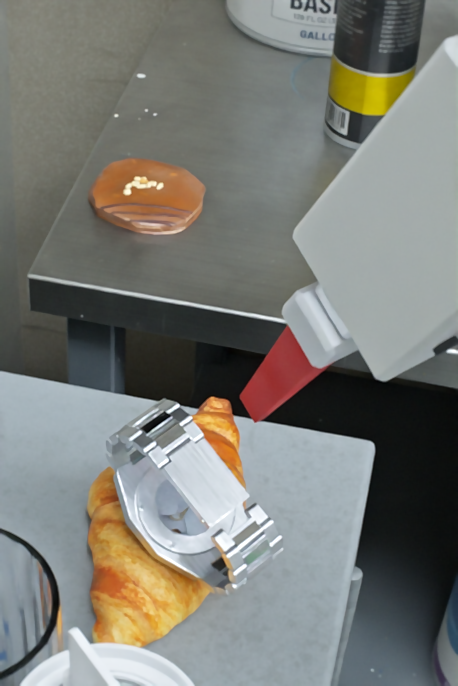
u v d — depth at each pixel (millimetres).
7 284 1599
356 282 276
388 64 945
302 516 564
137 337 1666
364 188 259
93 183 943
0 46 1396
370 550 1383
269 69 1081
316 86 1065
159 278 868
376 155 251
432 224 245
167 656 506
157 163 949
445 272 247
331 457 591
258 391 355
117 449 497
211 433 560
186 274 873
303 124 1019
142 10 1359
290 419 1525
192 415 569
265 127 1013
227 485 481
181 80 1060
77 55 1412
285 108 1036
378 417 1534
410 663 1274
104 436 593
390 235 258
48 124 1481
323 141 1003
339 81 971
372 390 1568
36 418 600
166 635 513
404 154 243
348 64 955
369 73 950
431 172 238
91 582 531
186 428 485
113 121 1009
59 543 546
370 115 974
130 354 1688
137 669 372
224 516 506
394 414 1539
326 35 1089
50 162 1515
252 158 980
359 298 277
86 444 589
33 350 1721
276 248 899
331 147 997
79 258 880
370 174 255
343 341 293
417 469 1475
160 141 991
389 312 270
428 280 253
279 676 501
